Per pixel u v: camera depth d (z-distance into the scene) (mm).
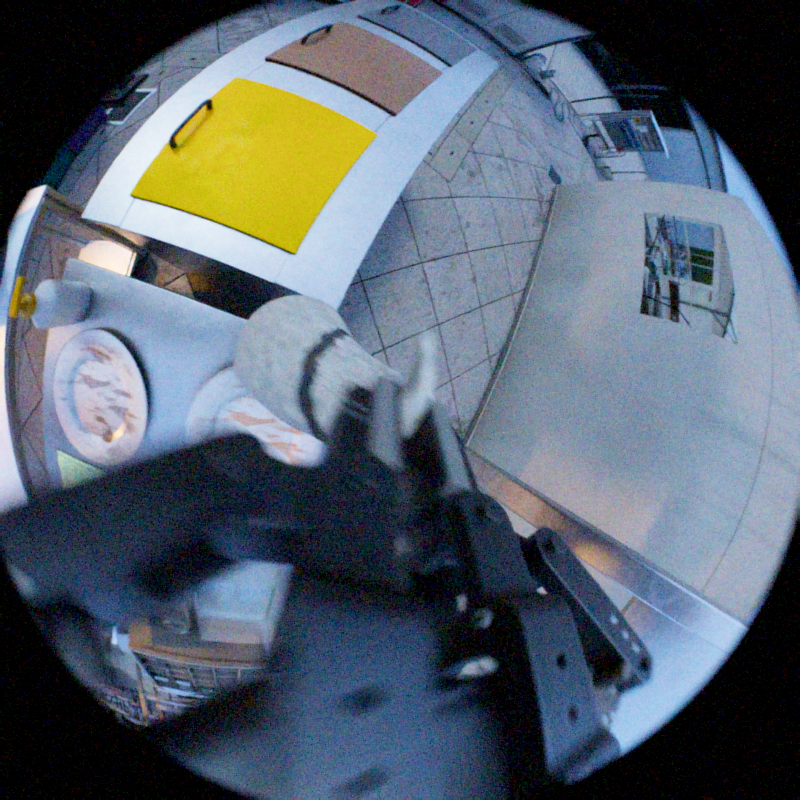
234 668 460
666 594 74
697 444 716
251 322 266
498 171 1467
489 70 324
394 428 57
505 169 1488
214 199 263
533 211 1762
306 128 273
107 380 273
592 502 1158
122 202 171
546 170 1701
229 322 379
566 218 1668
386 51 213
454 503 52
